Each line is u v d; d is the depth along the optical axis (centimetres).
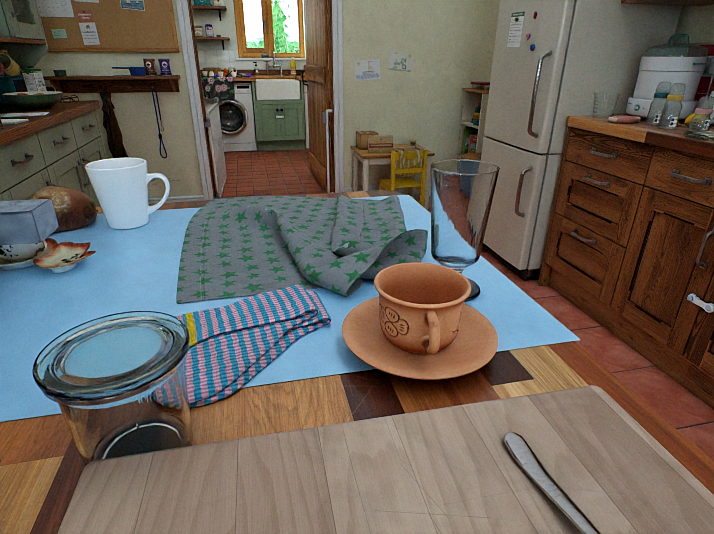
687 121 180.1
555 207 234.8
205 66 596.8
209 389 37.7
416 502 24.2
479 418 29.8
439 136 396.7
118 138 332.5
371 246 60.9
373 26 348.4
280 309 48.0
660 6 209.2
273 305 48.8
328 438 28.2
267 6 599.5
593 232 209.6
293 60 609.4
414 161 333.1
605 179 199.5
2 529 27.4
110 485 25.1
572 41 206.8
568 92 216.7
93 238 70.4
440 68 372.7
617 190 193.4
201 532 22.6
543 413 30.2
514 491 24.8
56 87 311.7
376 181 400.9
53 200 71.4
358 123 376.4
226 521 23.1
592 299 222.0
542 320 49.2
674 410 165.5
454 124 395.2
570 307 232.9
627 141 185.9
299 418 35.9
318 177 452.6
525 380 40.2
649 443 27.9
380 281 43.0
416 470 26.0
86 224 74.9
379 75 364.2
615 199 196.1
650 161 176.4
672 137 163.2
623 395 38.5
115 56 319.3
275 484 25.2
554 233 237.2
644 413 36.6
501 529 22.8
